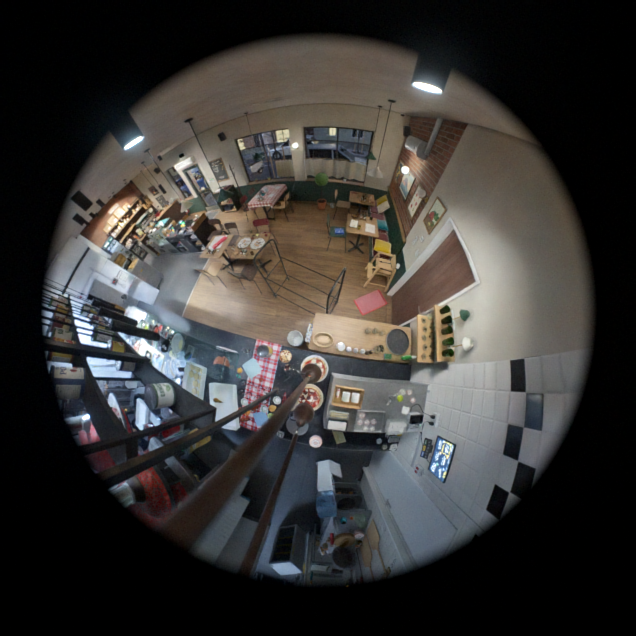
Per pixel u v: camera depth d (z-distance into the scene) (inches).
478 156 17.90
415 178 64.96
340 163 108.34
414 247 75.28
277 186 136.50
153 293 116.68
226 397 58.05
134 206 106.37
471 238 31.69
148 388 17.43
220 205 154.81
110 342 20.38
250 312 112.81
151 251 136.48
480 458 13.16
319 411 57.25
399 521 20.61
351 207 160.16
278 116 63.93
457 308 39.39
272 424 6.89
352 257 130.34
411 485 29.81
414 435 41.86
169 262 141.69
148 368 24.06
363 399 46.27
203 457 66.53
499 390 17.08
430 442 30.78
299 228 146.06
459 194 32.93
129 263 87.76
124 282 75.78
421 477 26.11
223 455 69.99
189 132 38.49
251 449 4.10
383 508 31.06
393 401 45.27
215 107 17.87
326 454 74.63
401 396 43.97
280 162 111.74
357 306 113.08
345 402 46.01
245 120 63.43
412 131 52.52
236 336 69.73
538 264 10.63
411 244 79.19
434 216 52.16
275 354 66.62
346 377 52.04
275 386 61.36
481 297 28.76
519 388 12.21
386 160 93.42
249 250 98.82
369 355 66.56
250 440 4.72
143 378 22.83
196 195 145.21
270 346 67.97
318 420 55.70
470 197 27.97
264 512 6.02
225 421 22.23
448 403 32.70
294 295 117.32
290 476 66.93
